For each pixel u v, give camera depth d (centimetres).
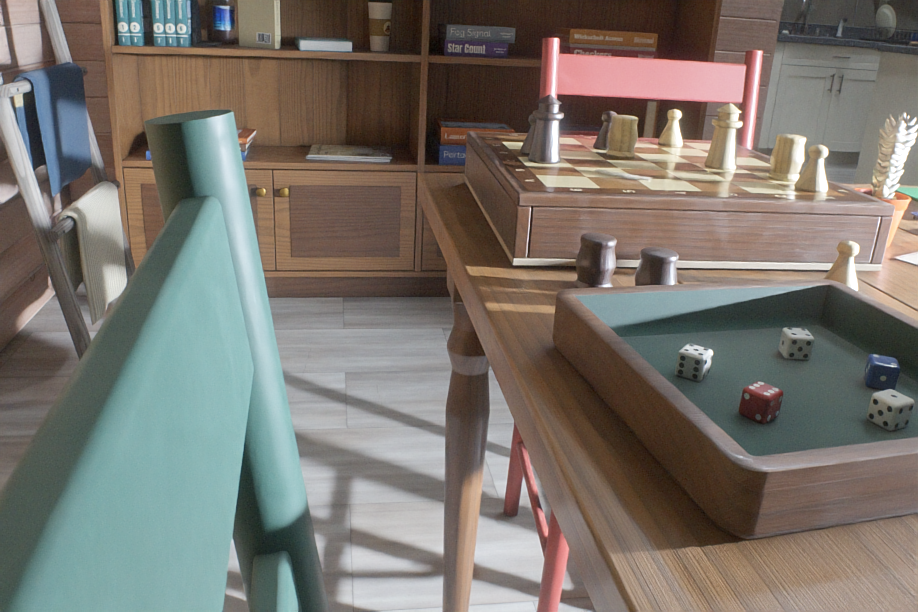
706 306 50.6
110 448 10.7
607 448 37.9
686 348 43.8
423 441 180.4
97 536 9.5
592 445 38.1
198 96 263.2
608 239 57.9
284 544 29.2
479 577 137.8
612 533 31.6
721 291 50.4
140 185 240.8
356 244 257.6
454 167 253.5
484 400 101.7
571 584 137.1
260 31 240.9
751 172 75.8
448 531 109.2
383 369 215.1
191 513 14.6
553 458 37.4
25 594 7.8
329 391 201.3
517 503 154.1
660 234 63.8
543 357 47.5
